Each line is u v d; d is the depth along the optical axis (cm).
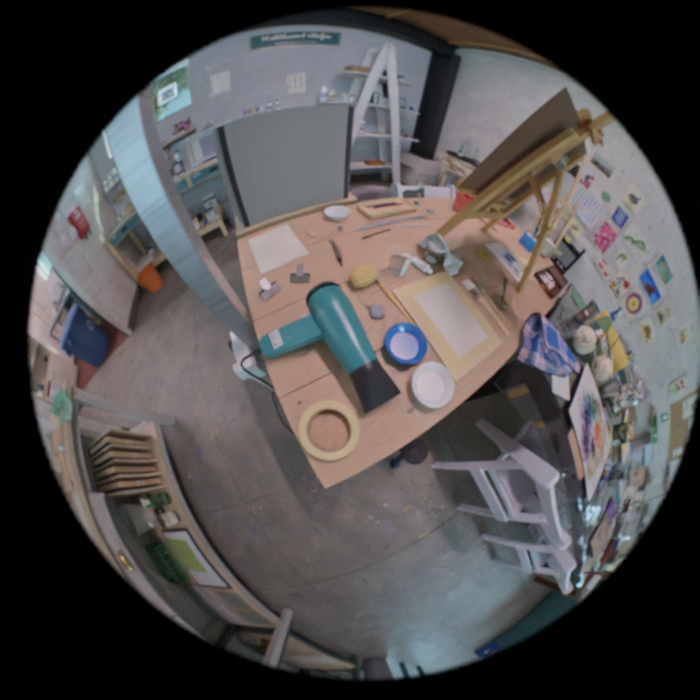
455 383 38.0
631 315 62.1
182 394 91.7
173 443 76.3
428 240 50.9
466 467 67.8
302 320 35.1
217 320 117.0
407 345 40.0
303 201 57.0
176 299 120.9
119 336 95.2
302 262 47.8
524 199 40.3
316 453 28.2
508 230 76.1
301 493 80.7
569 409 32.7
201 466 75.5
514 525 70.4
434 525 76.3
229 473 78.2
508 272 57.5
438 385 37.0
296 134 32.5
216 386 98.5
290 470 85.6
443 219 66.4
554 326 44.2
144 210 8.3
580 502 21.1
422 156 195.0
